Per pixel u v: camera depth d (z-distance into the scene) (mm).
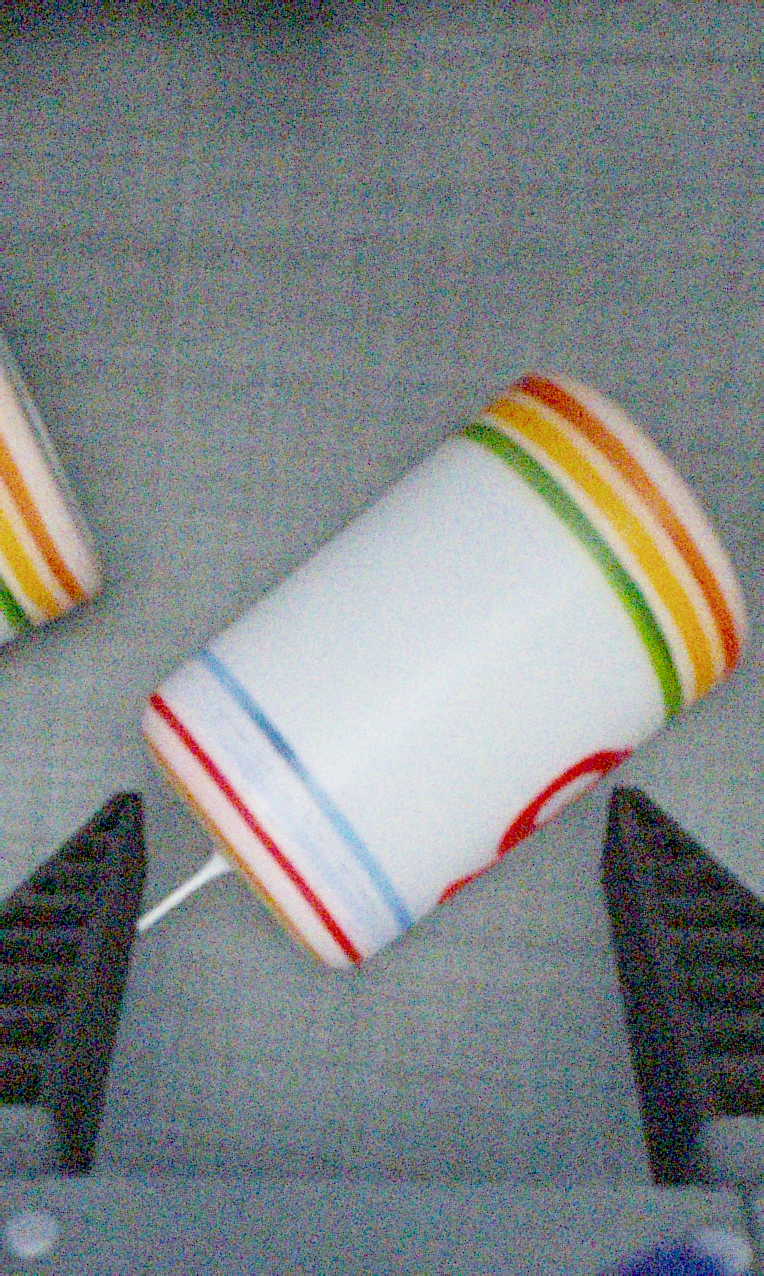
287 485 270
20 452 226
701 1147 178
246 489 271
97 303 270
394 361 265
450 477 224
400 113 260
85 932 221
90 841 244
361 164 262
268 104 262
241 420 269
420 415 266
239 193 265
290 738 224
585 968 274
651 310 259
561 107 257
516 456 219
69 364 272
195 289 268
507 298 262
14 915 229
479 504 219
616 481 214
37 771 281
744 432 260
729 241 256
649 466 213
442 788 226
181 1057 285
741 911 218
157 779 279
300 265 265
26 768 281
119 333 270
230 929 281
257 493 271
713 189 256
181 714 232
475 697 221
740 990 203
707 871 225
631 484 214
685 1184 185
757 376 258
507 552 217
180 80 264
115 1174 289
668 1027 198
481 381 264
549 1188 161
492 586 218
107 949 225
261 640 230
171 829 280
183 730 230
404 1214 159
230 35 262
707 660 228
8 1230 160
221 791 227
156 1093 286
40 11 265
